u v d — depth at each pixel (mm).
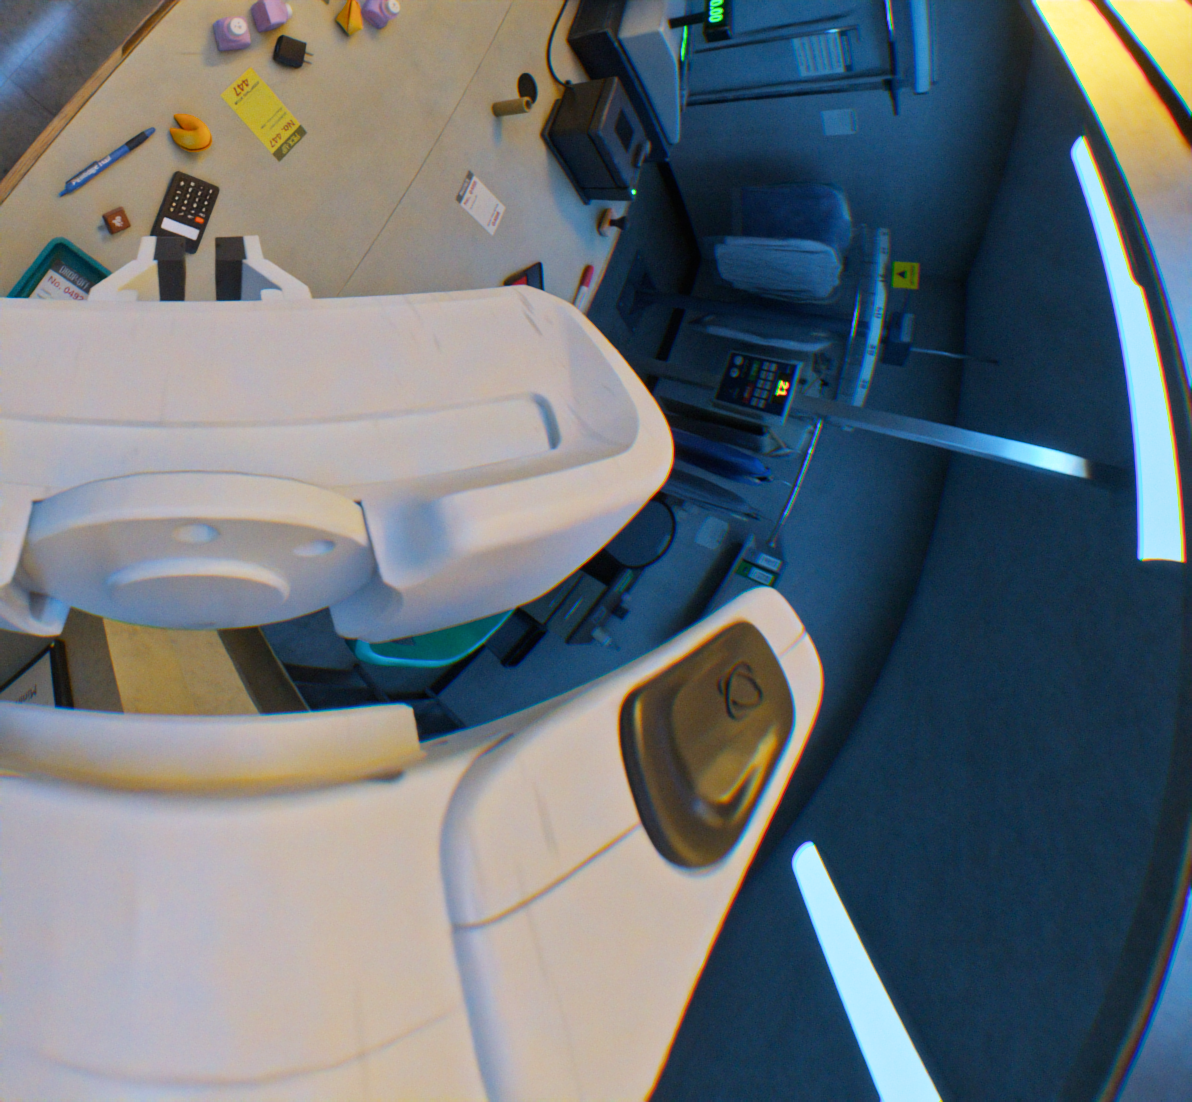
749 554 1037
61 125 567
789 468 1207
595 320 2282
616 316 2367
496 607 67
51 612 73
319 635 1771
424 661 447
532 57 809
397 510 62
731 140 1881
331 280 674
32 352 100
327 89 670
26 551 62
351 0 653
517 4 800
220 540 58
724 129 1883
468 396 85
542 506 52
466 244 752
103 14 1482
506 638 1900
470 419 82
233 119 630
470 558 50
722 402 1030
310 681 1776
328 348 101
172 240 161
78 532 58
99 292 132
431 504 57
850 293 1316
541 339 96
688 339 2462
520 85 793
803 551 793
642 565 1400
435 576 52
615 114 713
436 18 733
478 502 54
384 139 699
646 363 1473
